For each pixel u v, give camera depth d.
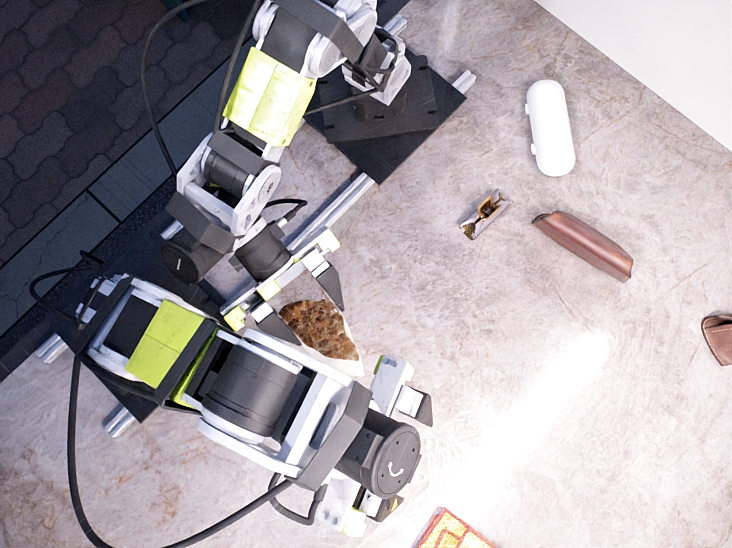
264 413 0.435
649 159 0.986
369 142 0.969
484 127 1.003
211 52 1.844
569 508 0.859
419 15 1.055
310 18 0.587
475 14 1.055
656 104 1.010
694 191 0.973
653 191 0.973
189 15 1.876
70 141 1.777
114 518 0.861
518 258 0.948
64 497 0.869
